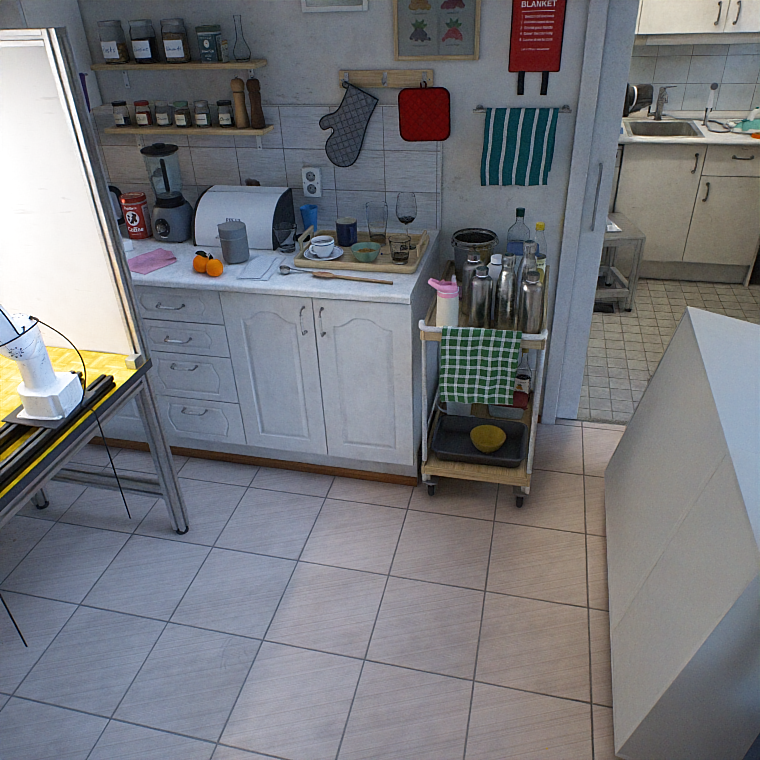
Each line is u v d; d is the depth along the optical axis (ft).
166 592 7.476
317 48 7.846
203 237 8.425
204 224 8.382
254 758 5.868
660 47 13.263
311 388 8.097
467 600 7.223
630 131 12.932
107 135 9.059
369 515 8.392
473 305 7.035
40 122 5.898
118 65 8.140
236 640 6.908
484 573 7.530
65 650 6.887
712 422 5.553
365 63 7.809
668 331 12.125
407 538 8.034
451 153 8.128
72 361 7.032
